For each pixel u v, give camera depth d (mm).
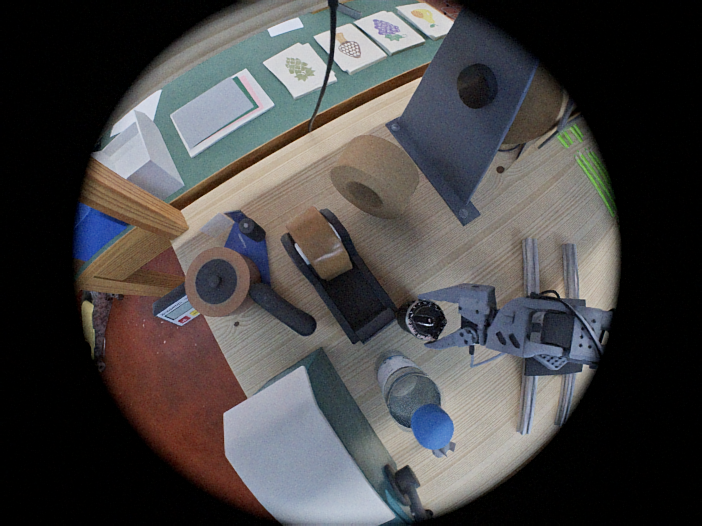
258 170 465
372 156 322
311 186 457
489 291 260
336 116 525
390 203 357
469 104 283
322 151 471
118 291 631
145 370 1227
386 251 431
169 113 500
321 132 480
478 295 263
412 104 403
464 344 273
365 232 438
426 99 366
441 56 289
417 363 393
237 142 478
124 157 476
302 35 541
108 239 435
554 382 380
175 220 403
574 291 392
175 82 520
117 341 1257
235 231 439
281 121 487
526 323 229
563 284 415
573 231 435
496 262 425
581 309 199
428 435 184
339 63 506
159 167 389
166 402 1193
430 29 528
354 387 387
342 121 485
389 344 400
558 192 452
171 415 1179
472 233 436
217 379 1222
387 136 477
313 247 309
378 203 401
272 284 421
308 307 413
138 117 397
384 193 340
